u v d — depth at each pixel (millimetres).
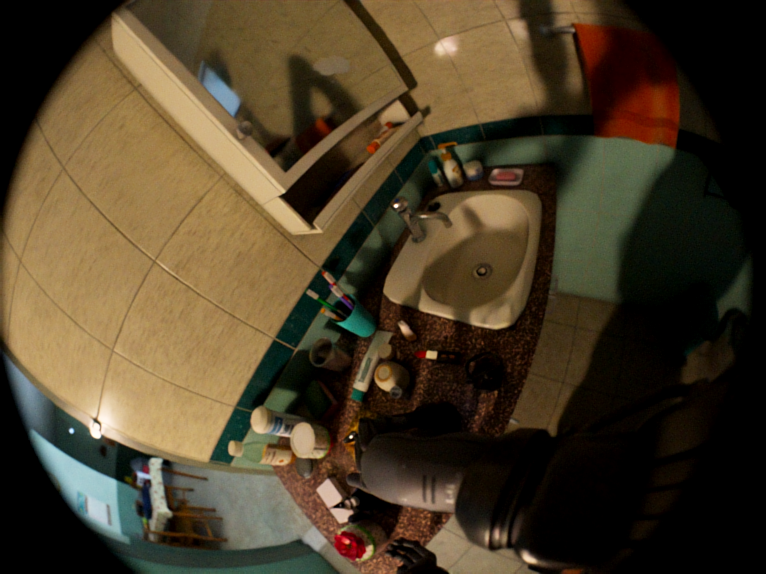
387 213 654
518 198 504
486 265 609
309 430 380
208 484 1423
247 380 421
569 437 50
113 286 207
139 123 174
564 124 380
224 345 379
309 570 483
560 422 648
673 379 313
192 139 264
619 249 539
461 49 358
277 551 563
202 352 346
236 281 386
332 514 295
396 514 254
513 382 307
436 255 608
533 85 344
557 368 796
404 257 619
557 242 752
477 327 403
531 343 324
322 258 522
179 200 279
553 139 443
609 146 323
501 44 288
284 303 469
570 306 904
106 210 176
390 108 509
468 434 96
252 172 286
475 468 66
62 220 100
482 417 302
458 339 412
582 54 153
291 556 567
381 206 632
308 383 543
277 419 390
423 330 468
